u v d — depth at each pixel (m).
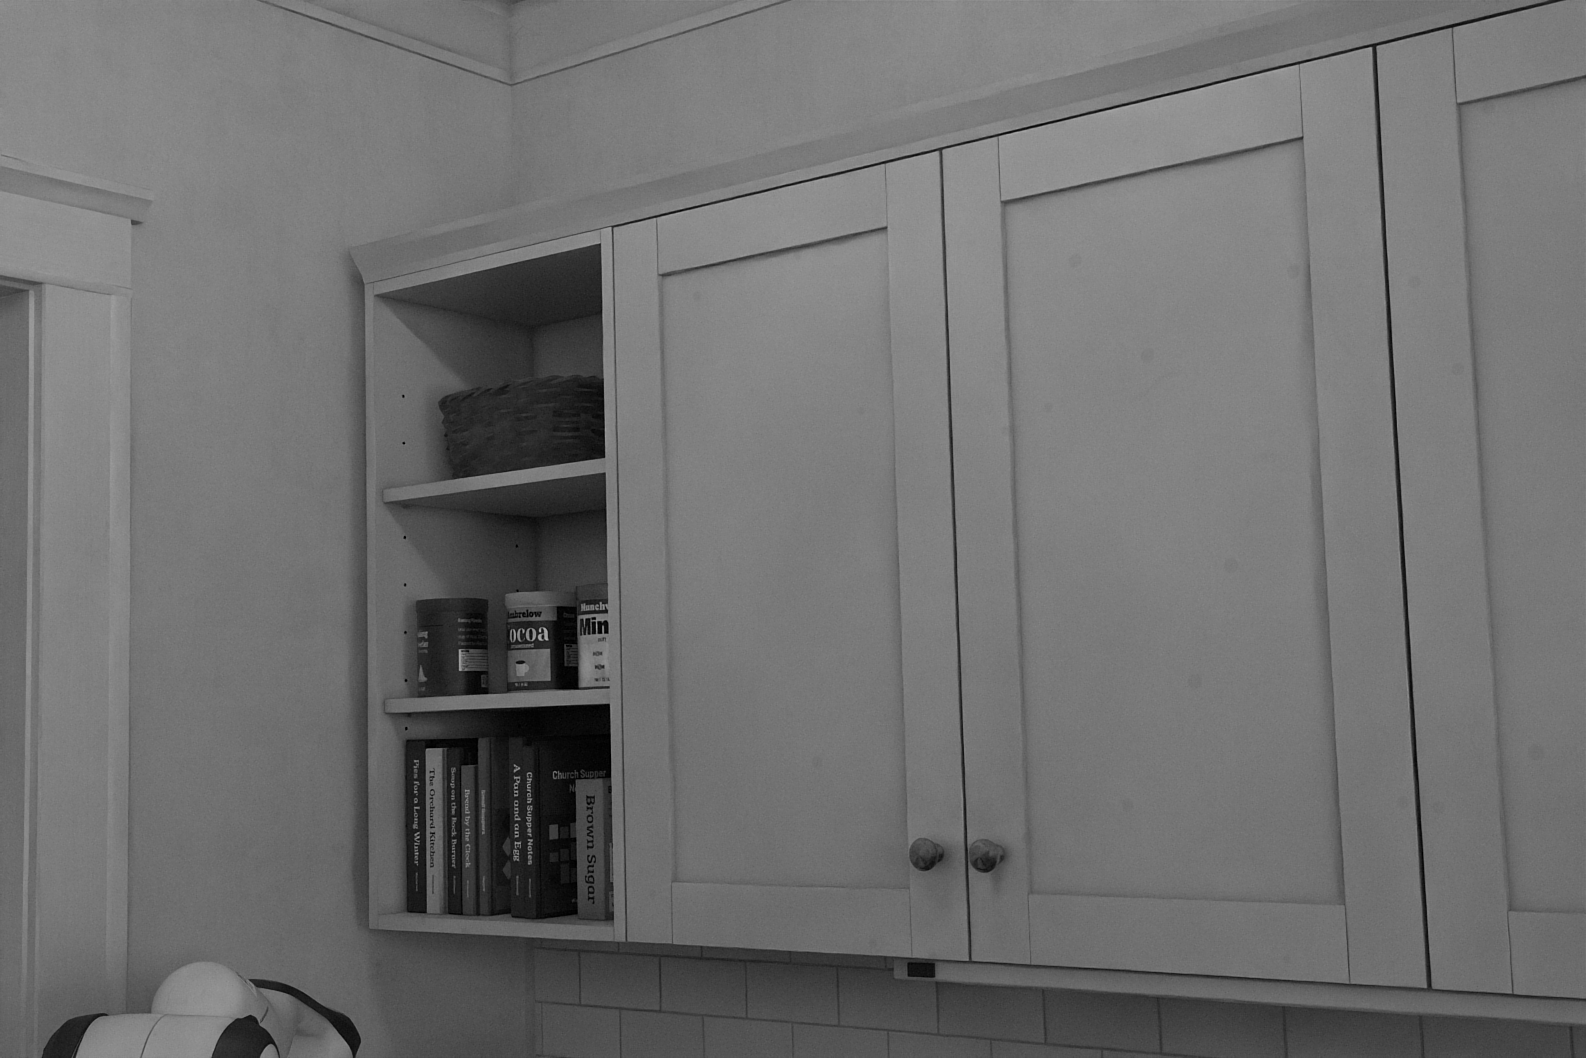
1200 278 1.928
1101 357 1.988
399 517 2.659
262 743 2.535
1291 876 1.835
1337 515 1.821
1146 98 1.968
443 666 2.579
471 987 2.785
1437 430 1.770
